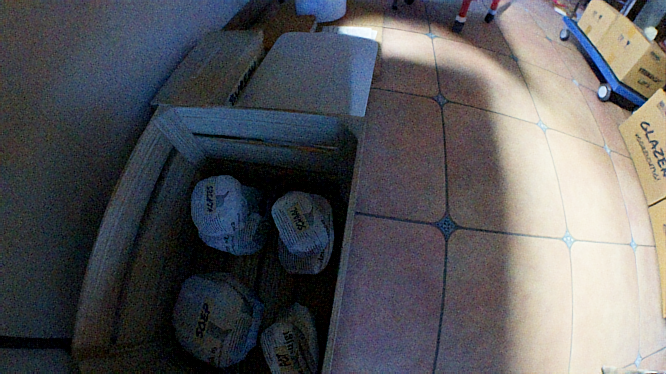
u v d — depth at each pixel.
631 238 0.517
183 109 0.375
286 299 0.500
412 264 0.540
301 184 0.593
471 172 0.646
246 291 0.464
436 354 0.445
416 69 0.843
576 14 1.299
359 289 0.518
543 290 0.486
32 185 0.256
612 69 0.726
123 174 0.314
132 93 0.505
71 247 0.360
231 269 0.527
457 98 0.777
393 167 0.655
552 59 0.964
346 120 0.347
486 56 0.910
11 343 0.126
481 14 1.128
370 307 0.499
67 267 0.342
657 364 0.270
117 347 0.268
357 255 0.553
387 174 0.645
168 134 0.406
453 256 0.544
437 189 0.624
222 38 0.597
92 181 0.422
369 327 0.479
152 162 0.380
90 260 0.248
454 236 0.566
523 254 0.534
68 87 0.309
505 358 0.420
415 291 0.512
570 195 0.605
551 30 1.155
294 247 0.392
